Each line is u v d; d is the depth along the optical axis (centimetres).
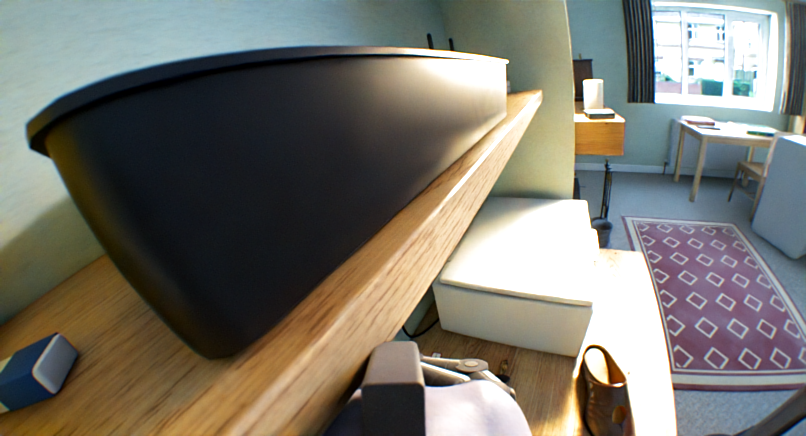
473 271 56.1
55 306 7.7
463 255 61.9
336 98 6.9
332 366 6.0
